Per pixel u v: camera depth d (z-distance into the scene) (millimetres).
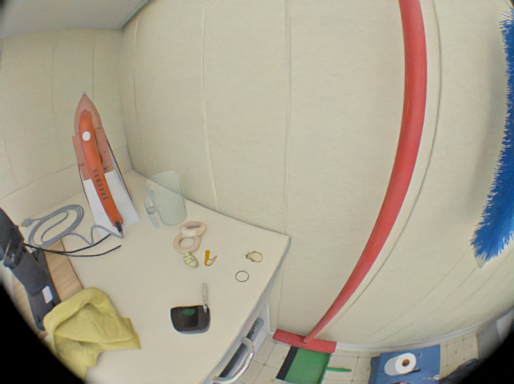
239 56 232
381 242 154
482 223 90
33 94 130
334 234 249
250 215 308
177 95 304
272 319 473
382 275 231
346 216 232
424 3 112
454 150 145
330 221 245
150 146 399
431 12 112
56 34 148
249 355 120
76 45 230
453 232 157
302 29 189
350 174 215
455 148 144
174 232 261
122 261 165
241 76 240
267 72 223
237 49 230
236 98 253
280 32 201
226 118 269
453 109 136
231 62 240
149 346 59
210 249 236
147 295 128
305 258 288
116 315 72
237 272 197
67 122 260
